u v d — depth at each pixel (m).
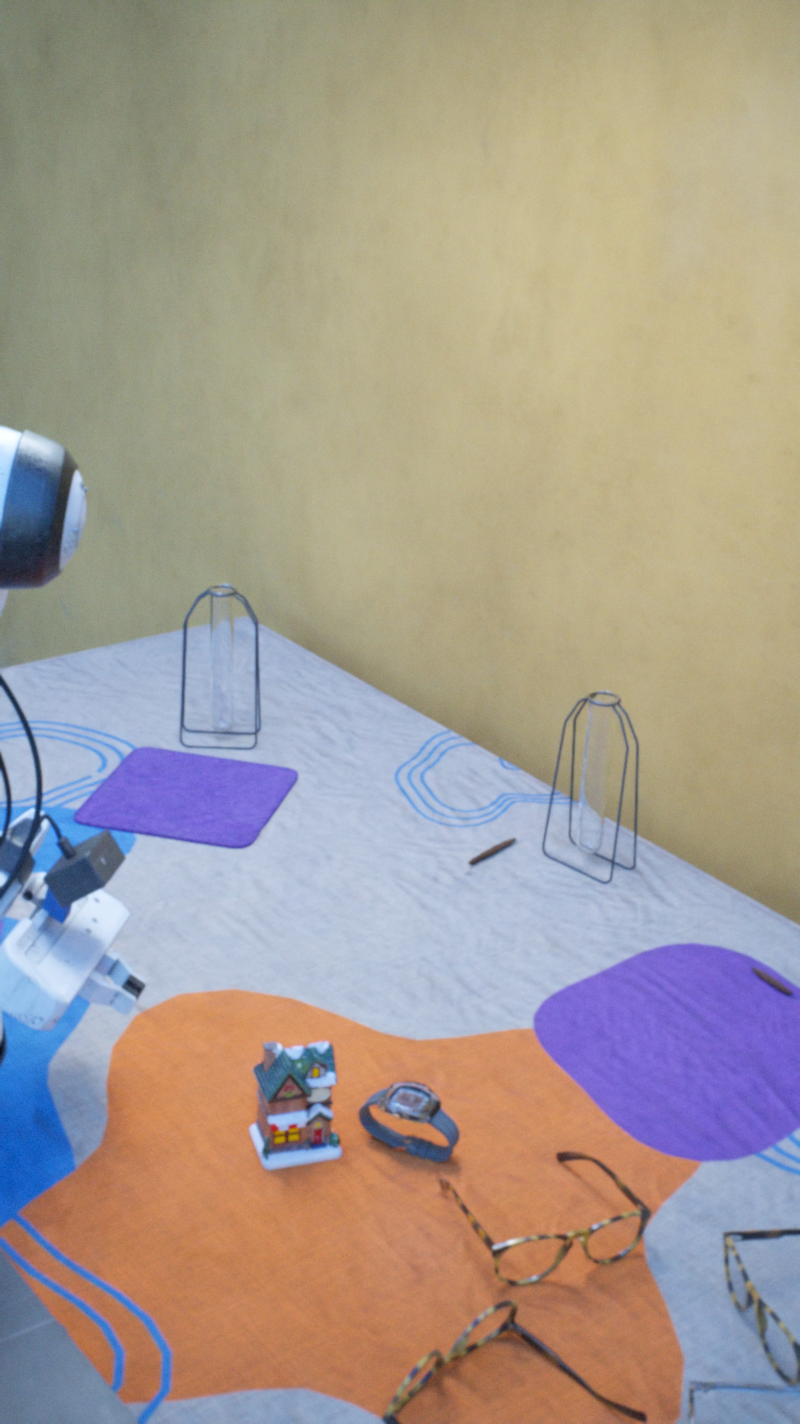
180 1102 1.632
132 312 3.036
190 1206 1.500
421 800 2.223
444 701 2.550
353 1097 1.651
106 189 3.020
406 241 2.401
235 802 2.185
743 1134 1.626
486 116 2.221
